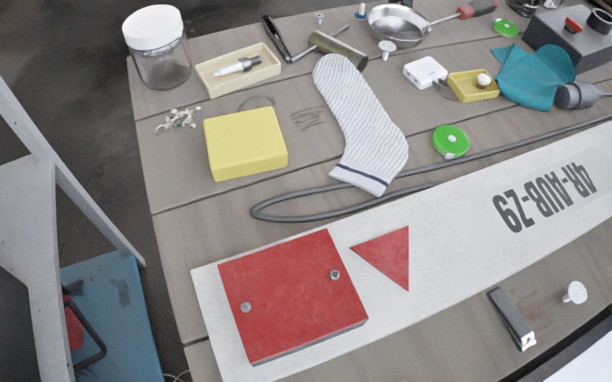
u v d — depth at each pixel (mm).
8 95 544
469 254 392
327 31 604
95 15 1986
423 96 531
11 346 429
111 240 1010
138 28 448
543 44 585
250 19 1926
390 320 355
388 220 411
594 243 414
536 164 457
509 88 515
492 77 562
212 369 340
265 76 534
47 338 506
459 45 601
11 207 622
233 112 505
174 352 1079
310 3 2018
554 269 397
